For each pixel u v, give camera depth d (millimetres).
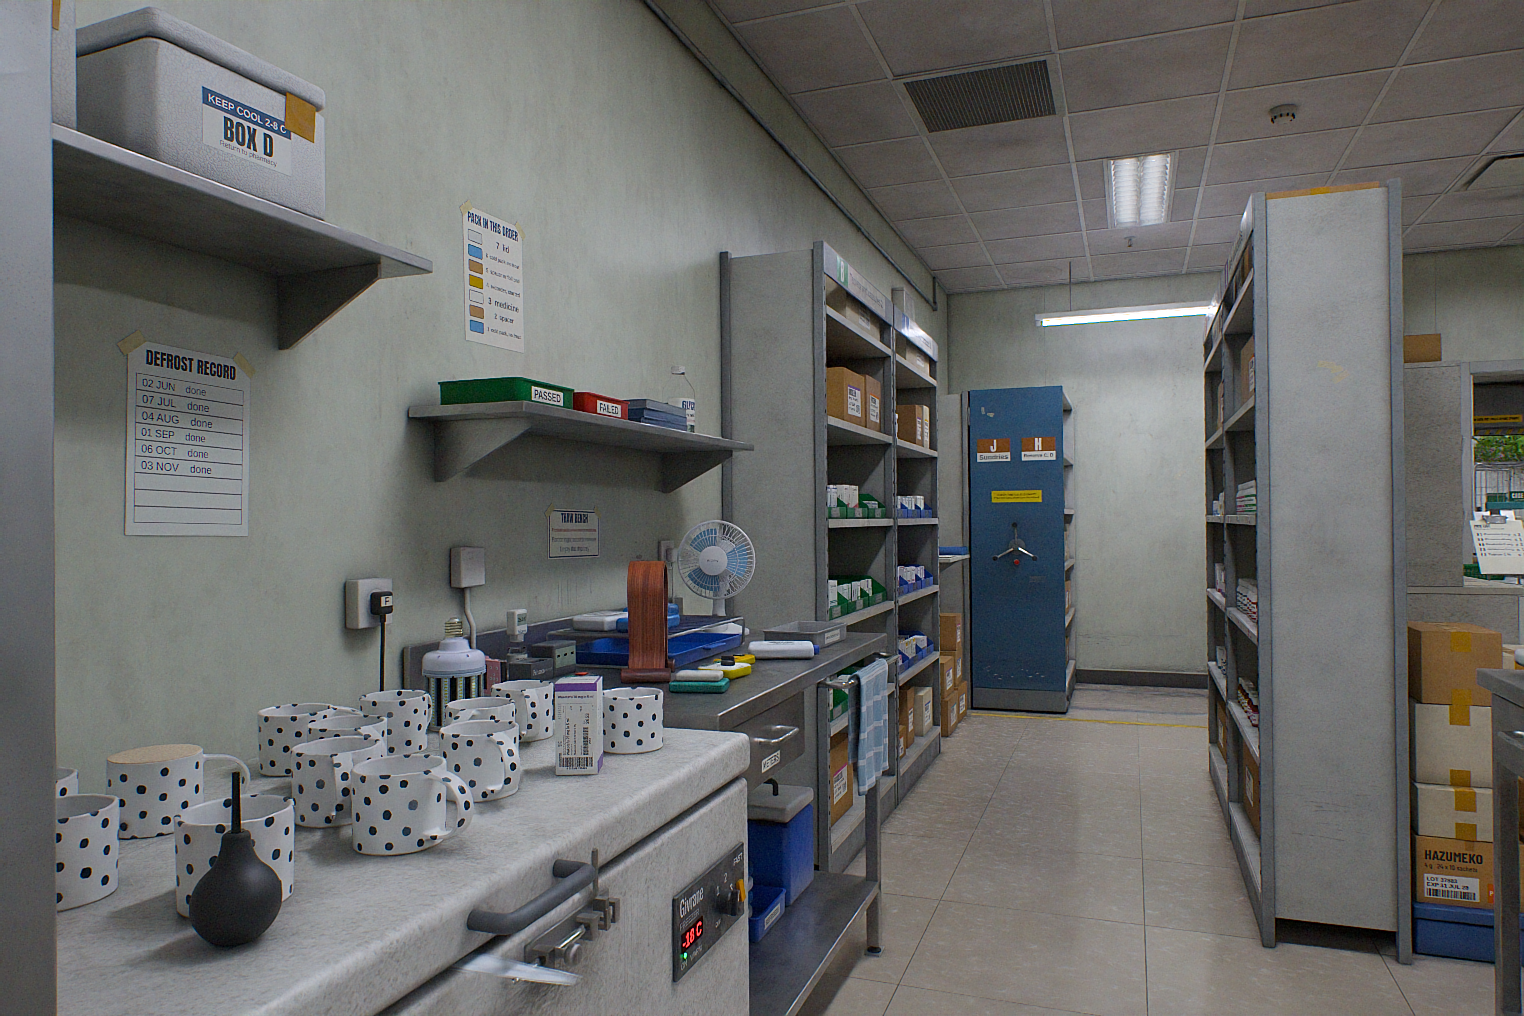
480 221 2099
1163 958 2694
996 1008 2428
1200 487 6895
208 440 1473
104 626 1322
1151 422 7005
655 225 2880
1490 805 2660
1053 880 3280
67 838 857
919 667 4584
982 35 3489
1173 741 5284
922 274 6617
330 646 1695
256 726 1550
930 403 5082
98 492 1317
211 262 1483
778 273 3270
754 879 2582
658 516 2878
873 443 4114
